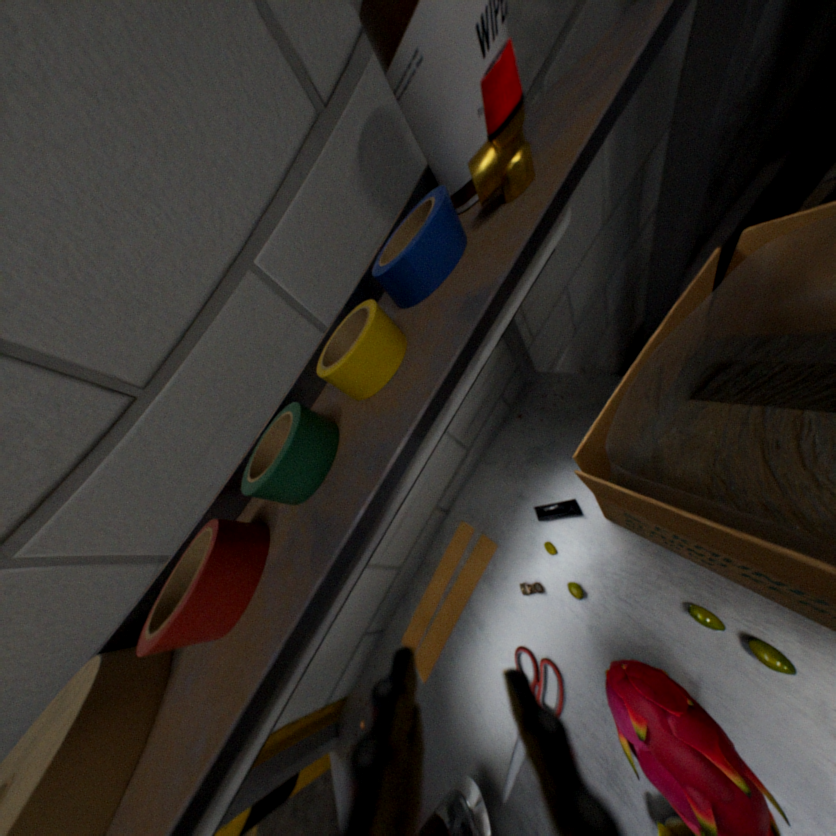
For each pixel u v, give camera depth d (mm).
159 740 213
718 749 280
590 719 398
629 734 308
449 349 195
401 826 103
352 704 645
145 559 331
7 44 212
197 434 317
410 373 219
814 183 1216
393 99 344
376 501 182
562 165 205
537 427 640
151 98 242
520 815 411
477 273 219
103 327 255
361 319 265
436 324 227
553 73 486
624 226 830
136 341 267
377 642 673
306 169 309
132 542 317
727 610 366
